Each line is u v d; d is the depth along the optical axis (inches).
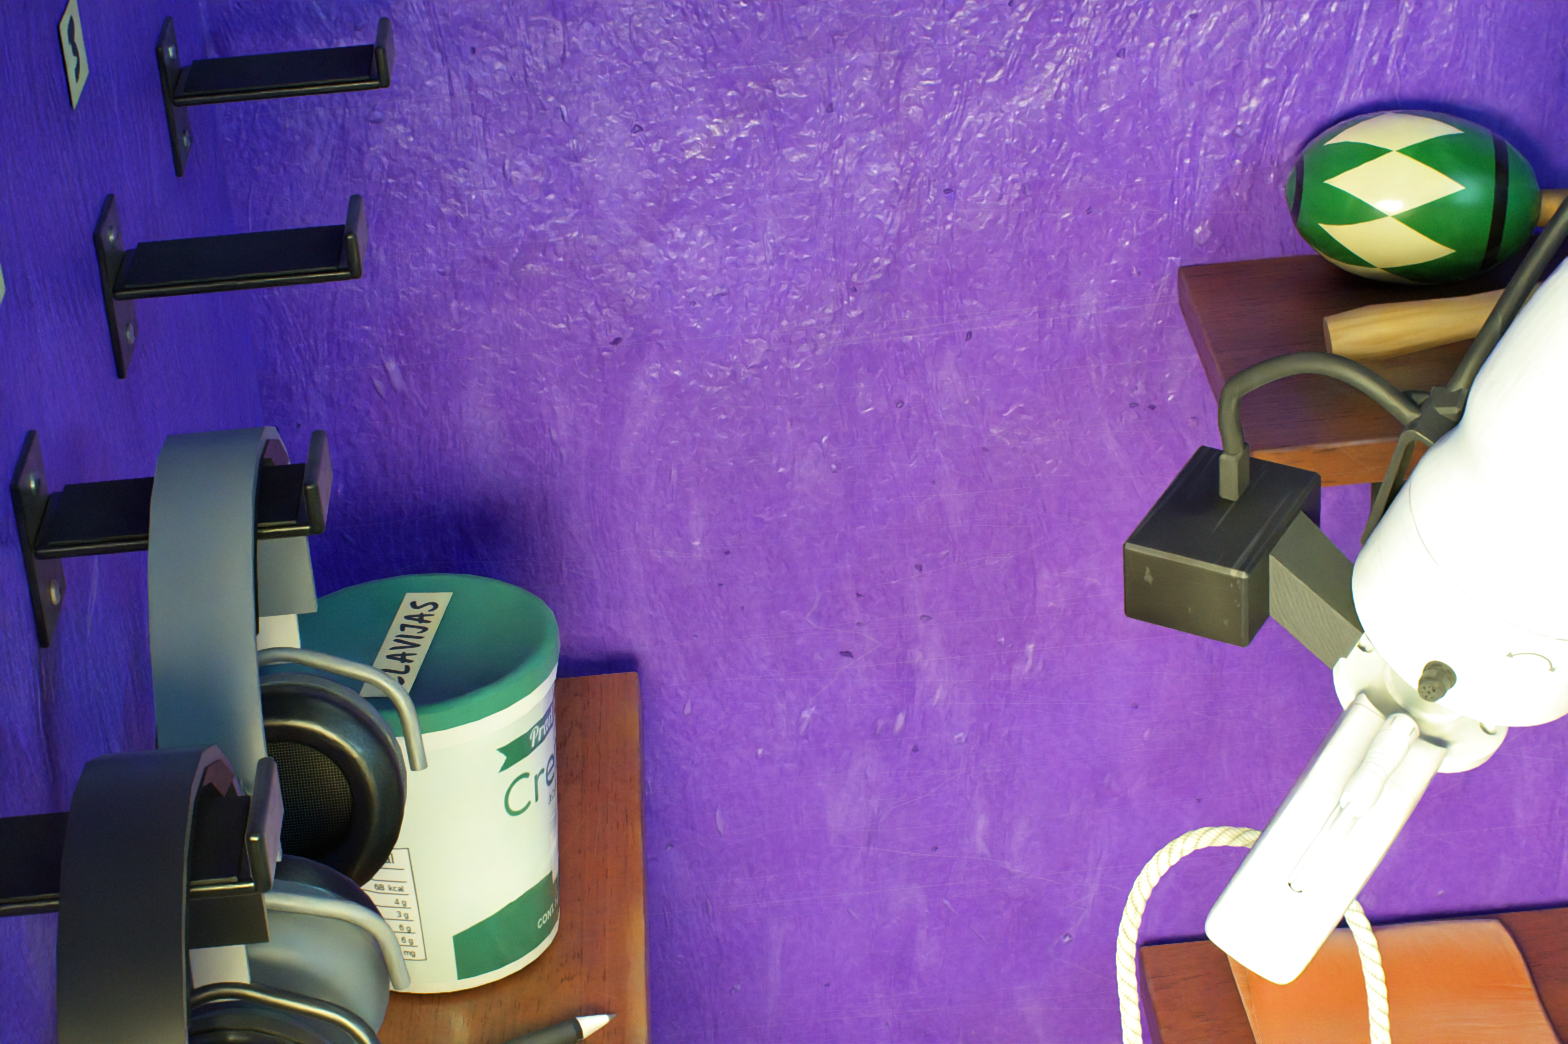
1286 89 62.62
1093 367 64.79
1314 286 62.64
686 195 62.93
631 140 62.43
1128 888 69.75
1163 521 48.04
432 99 61.91
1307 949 46.40
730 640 66.89
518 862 54.78
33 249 44.24
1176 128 62.84
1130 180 63.23
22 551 41.82
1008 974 70.49
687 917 69.53
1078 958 70.41
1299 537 47.98
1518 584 44.37
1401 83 62.68
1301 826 45.72
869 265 63.69
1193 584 47.46
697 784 68.23
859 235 63.43
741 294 63.81
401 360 64.05
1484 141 61.08
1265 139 63.01
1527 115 63.06
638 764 61.36
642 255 63.39
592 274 63.50
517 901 55.08
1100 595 66.86
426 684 53.38
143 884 34.18
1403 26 62.22
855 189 63.04
